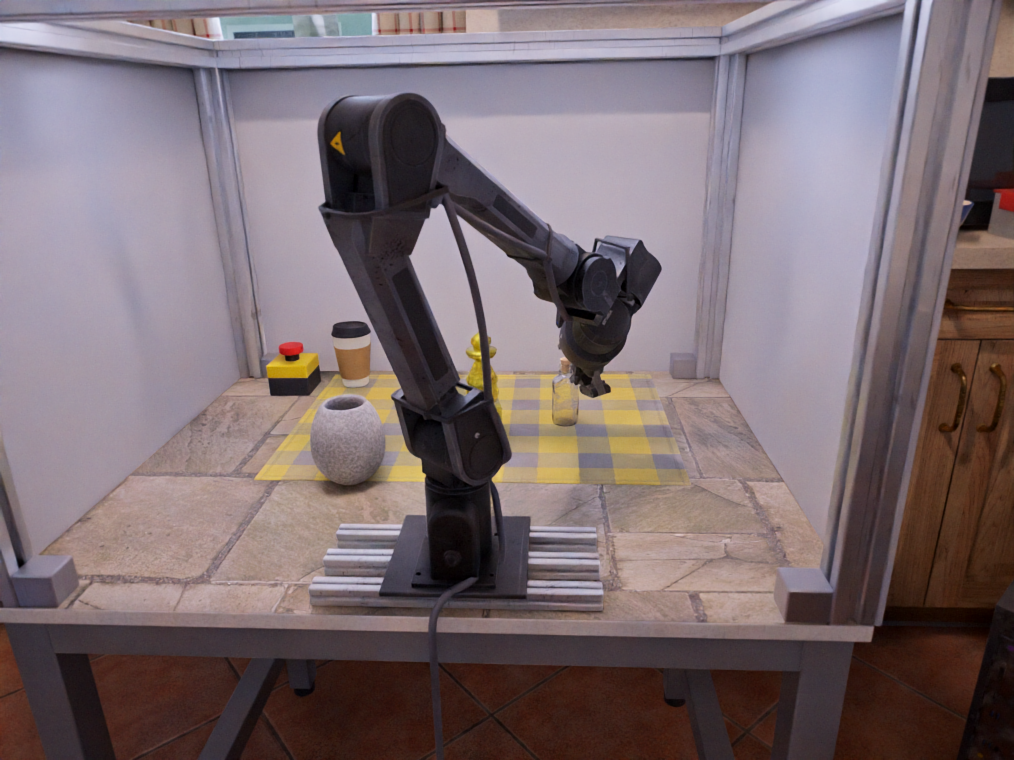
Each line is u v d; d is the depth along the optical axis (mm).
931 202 531
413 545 746
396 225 545
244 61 1121
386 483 927
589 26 1771
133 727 1469
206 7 510
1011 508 1520
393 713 1489
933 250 539
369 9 527
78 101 857
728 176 1139
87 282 874
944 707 1475
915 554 1568
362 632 703
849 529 623
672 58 1122
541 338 1290
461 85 1152
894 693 1513
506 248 688
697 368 1251
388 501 884
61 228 827
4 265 741
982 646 1637
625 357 1293
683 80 1132
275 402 1195
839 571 639
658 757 1376
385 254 558
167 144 1057
